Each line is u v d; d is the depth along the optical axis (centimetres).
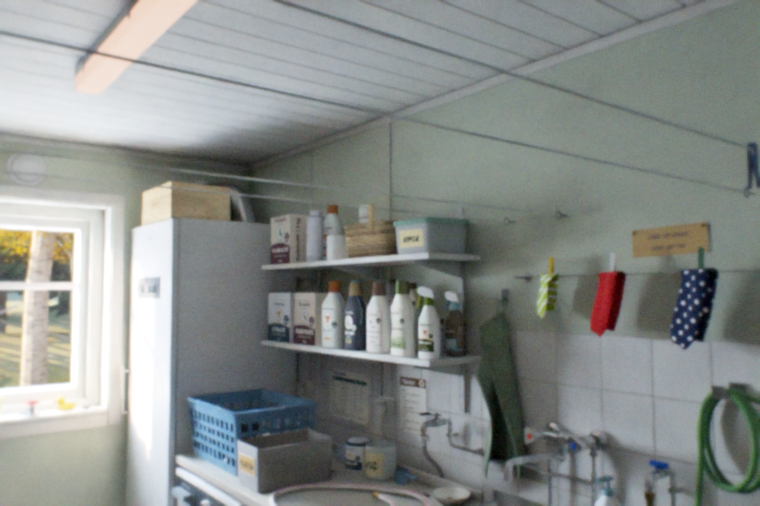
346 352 233.7
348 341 237.1
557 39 183.0
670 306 163.2
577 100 187.8
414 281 243.4
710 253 155.7
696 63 160.1
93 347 315.9
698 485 148.5
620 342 173.8
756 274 147.2
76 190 304.8
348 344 237.1
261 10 163.7
